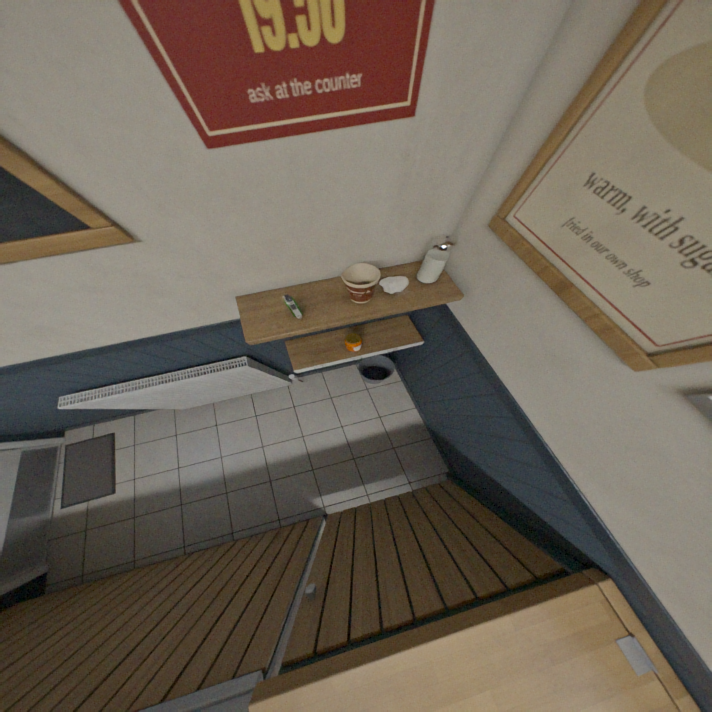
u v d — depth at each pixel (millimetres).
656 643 429
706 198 190
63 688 547
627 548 405
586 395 365
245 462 1376
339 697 402
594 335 319
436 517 886
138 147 247
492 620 440
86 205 279
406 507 1030
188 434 1450
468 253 487
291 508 1274
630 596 443
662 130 197
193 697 441
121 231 319
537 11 221
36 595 1111
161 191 293
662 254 225
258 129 256
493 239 414
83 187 269
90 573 1170
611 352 307
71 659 630
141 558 1192
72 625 779
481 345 572
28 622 861
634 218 233
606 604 447
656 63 187
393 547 768
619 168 229
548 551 594
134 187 281
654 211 219
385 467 1354
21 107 203
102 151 243
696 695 393
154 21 178
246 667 486
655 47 185
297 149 284
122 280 415
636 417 310
